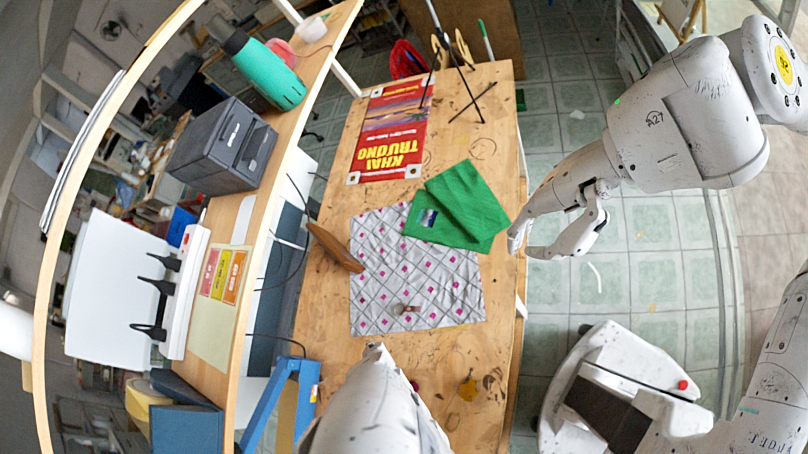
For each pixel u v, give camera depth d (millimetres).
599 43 1788
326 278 840
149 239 1514
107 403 2342
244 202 493
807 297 110
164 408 267
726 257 1033
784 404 85
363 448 54
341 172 976
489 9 1431
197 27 2998
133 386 304
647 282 1194
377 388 83
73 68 2952
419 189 828
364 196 897
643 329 1127
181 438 271
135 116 3918
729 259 1022
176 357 413
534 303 1387
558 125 1683
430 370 638
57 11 1138
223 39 388
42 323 131
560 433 823
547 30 2020
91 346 1010
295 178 1095
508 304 630
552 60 1885
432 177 826
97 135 205
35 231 4090
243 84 3524
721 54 104
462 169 799
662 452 250
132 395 287
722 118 121
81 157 188
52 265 155
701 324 998
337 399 80
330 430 63
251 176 470
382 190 879
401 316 706
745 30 93
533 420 1068
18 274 3305
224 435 333
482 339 623
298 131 526
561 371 957
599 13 1898
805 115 95
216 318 421
